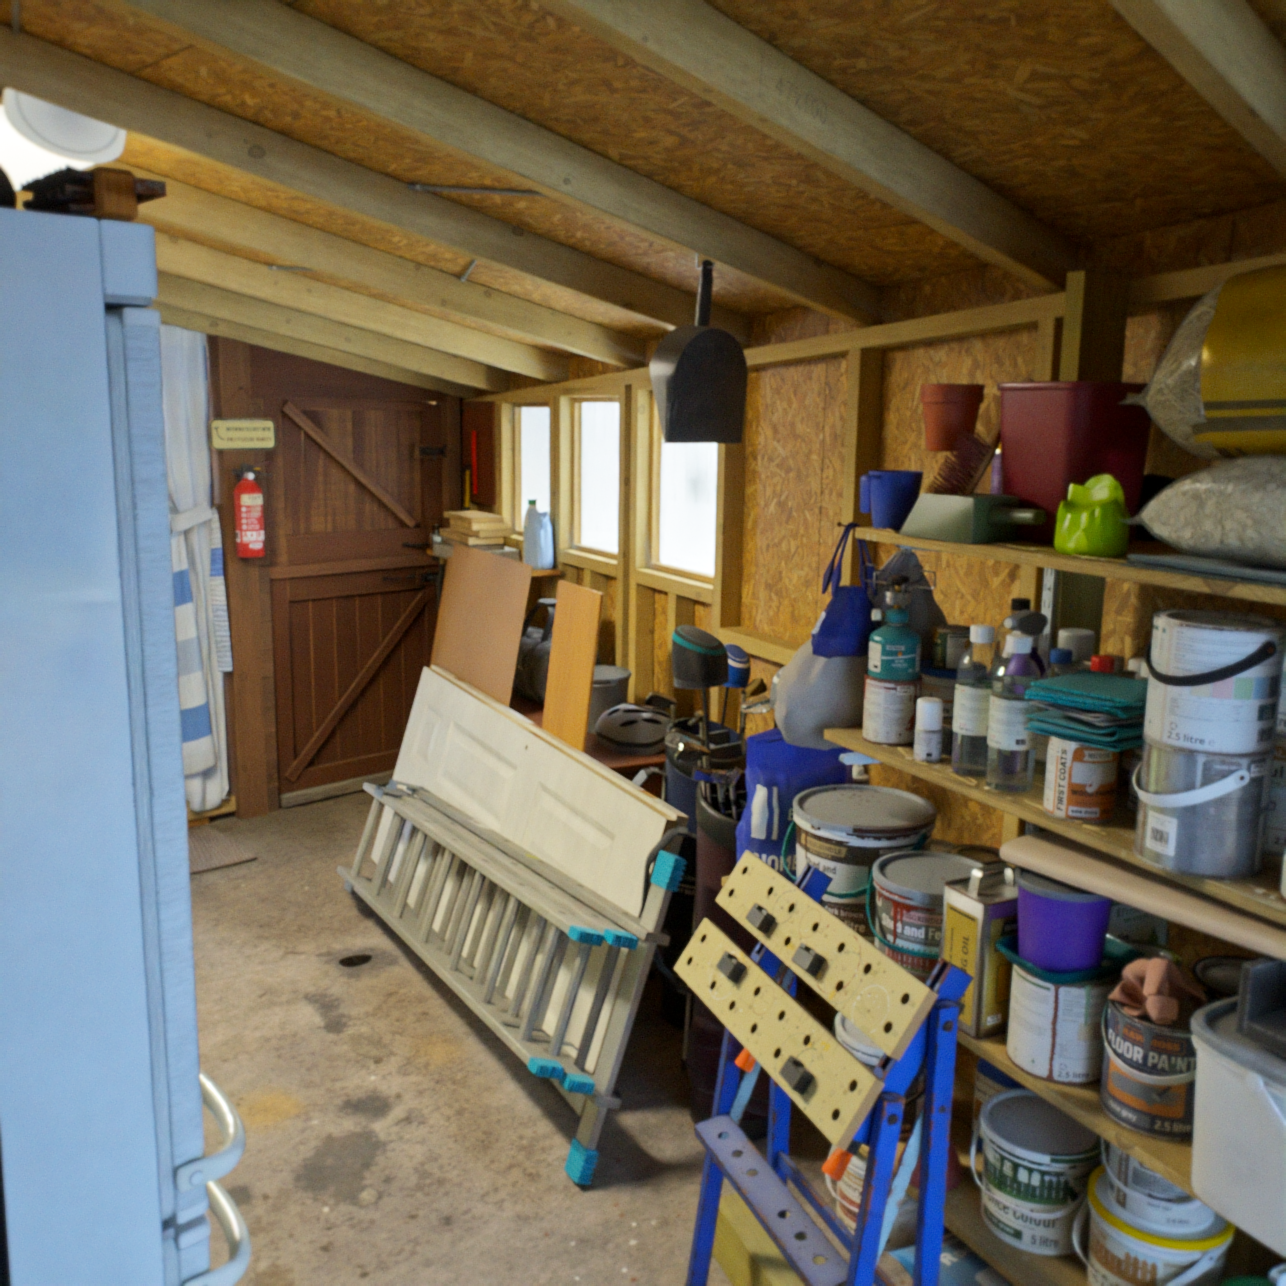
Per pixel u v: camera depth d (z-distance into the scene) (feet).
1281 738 5.426
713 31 5.641
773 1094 7.781
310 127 8.160
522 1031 9.451
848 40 5.771
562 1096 10.290
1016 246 7.712
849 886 7.750
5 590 3.329
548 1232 8.582
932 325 9.230
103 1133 3.735
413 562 18.524
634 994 9.163
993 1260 6.941
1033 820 6.085
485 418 17.693
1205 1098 5.181
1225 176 6.732
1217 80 4.917
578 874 10.899
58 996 3.582
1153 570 5.348
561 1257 8.330
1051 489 6.298
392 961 12.760
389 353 16.111
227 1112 4.224
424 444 18.372
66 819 3.528
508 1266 8.235
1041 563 5.919
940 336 9.228
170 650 3.678
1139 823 5.454
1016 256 7.729
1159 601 7.878
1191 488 5.235
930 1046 6.101
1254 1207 5.010
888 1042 5.835
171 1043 3.854
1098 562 5.615
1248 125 5.285
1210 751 5.136
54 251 3.298
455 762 13.957
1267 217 7.032
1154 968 5.684
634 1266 8.253
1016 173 7.137
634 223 8.132
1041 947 6.131
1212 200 7.111
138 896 3.710
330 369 17.081
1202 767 5.154
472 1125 9.853
